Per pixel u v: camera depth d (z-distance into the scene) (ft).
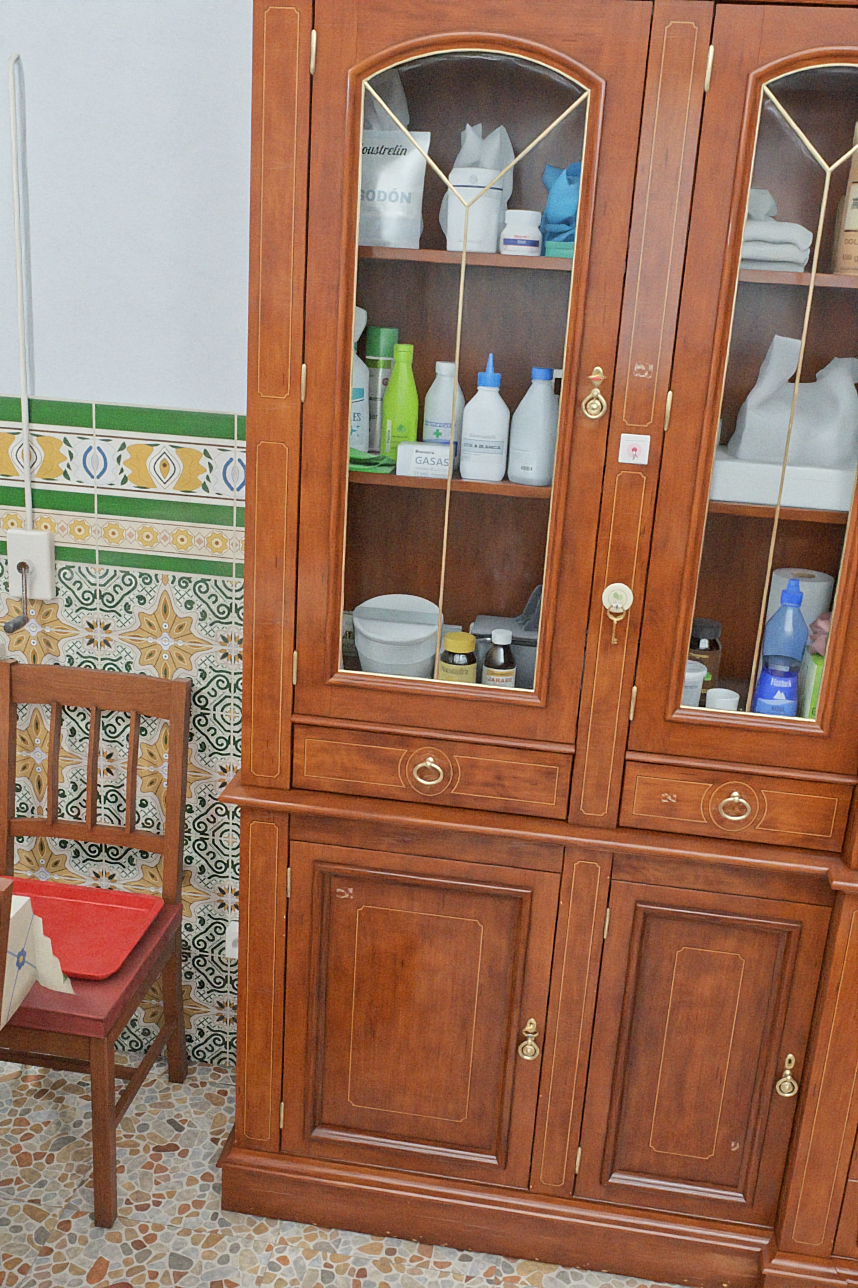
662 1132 6.898
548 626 6.076
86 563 7.784
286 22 5.454
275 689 6.416
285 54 5.494
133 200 7.101
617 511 5.874
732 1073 6.720
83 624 7.913
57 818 8.151
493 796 6.424
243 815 6.664
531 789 6.380
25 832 8.107
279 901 6.789
